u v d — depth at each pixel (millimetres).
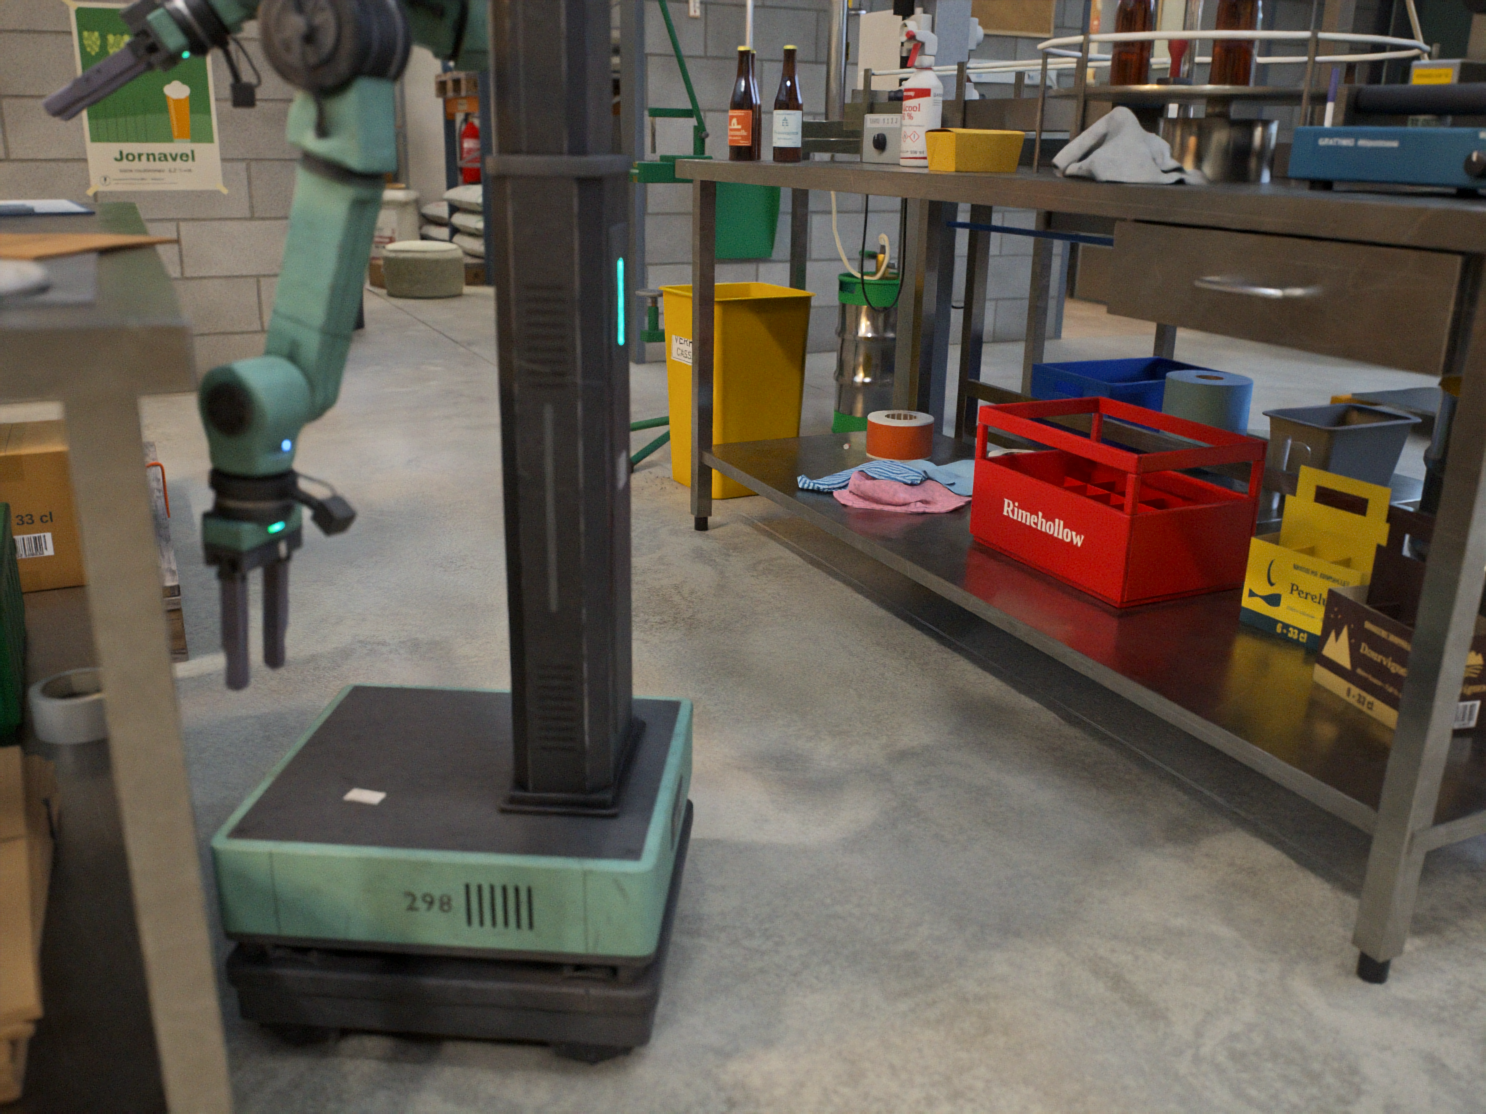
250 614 2487
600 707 1274
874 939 1510
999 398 3151
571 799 1292
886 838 1730
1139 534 1983
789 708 2120
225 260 4518
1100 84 7315
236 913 1245
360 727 1472
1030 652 2370
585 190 1114
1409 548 2324
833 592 2666
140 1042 945
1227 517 2055
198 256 4476
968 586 2110
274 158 4489
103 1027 960
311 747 1422
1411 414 4587
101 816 1258
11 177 4165
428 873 1215
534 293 1138
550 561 1216
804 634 2438
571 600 1228
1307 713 1656
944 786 1872
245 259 4545
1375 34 6480
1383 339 1305
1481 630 1625
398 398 4532
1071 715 2112
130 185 4321
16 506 2115
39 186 4207
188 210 4420
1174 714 1682
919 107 2359
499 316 1163
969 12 3063
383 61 965
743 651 2352
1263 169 1901
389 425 4112
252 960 1275
